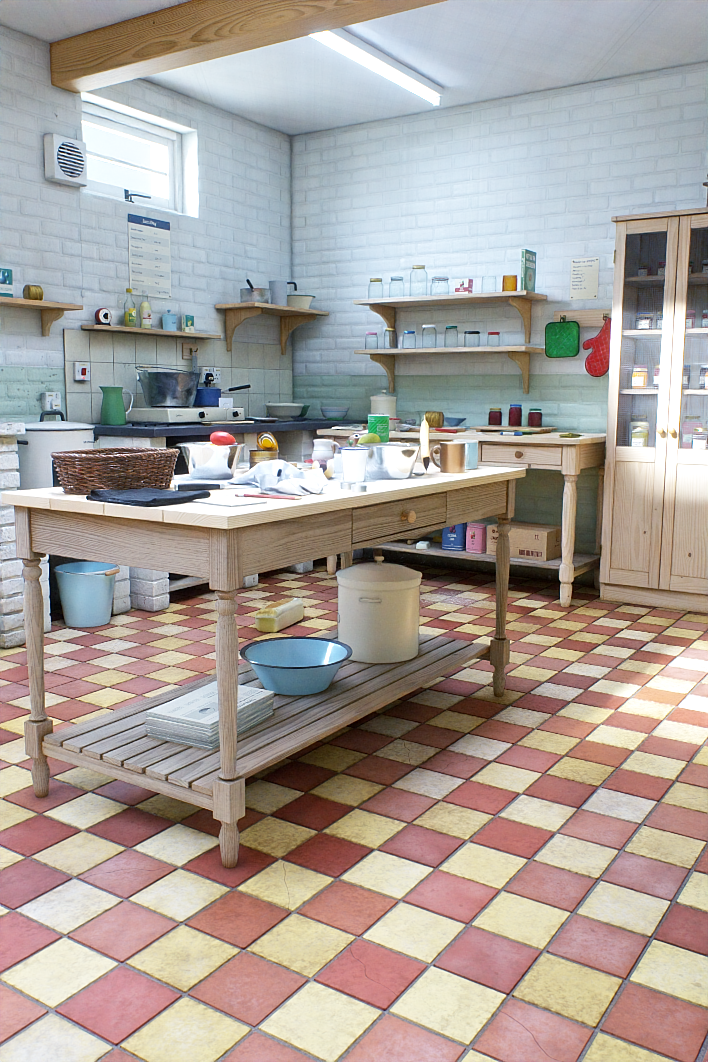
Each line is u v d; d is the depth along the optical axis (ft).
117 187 15.884
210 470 8.481
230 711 6.444
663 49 14.042
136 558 6.746
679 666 11.650
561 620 13.970
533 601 15.244
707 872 6.623
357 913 6.070
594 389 16.112
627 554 15.009
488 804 7.690
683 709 10.059
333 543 7.323
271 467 7.914
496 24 13.140
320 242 18.851
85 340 14.971
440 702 10.226
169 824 7.295
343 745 8.958
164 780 6.881
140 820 7.359
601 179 15.630
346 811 7.549
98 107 15.316
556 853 6.881
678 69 14.760
